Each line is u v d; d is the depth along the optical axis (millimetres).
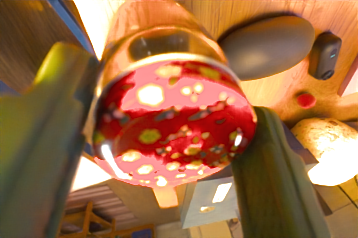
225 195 260
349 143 237
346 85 250
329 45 179
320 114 308
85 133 1277
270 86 233
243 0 150
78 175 456
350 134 244
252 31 152
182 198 335
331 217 805
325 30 187
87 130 1259
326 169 249
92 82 63
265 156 70
